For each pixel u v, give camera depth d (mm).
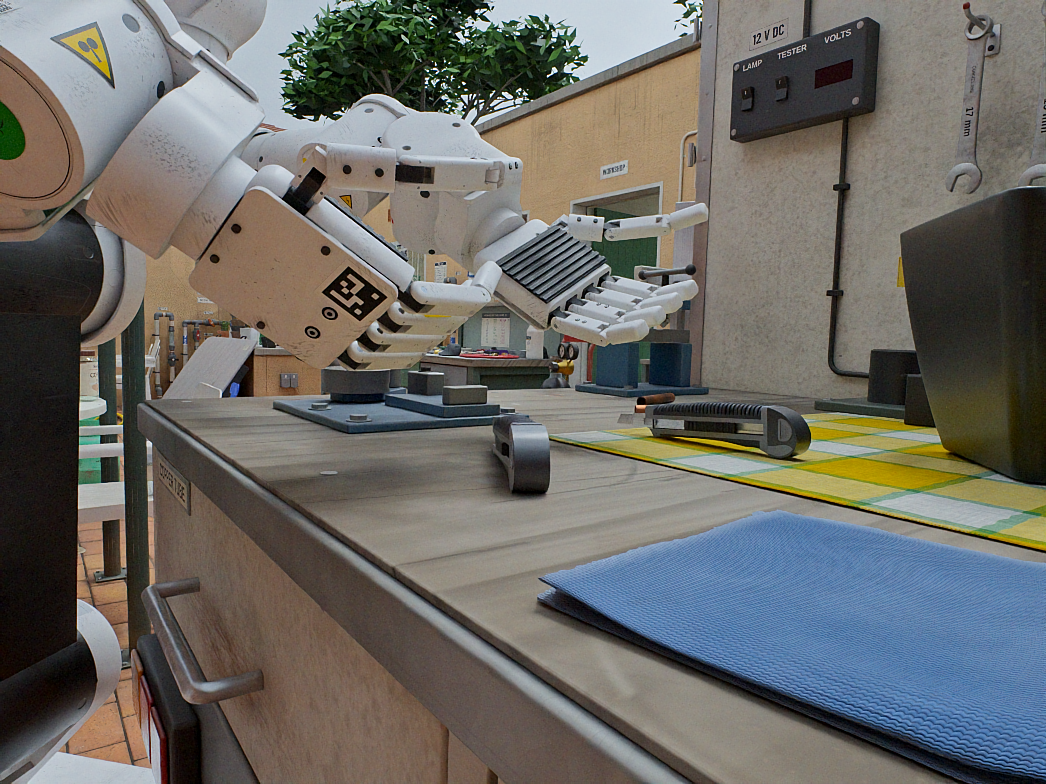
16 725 618
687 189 4641
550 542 270
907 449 525
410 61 14940
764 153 1087
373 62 13142
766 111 1042
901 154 916
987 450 436
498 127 6420
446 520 298
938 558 239
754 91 1058
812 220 1024
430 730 231
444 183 326
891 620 188
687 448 503
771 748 137
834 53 951
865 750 137
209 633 520
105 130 283
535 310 528
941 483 397
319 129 631
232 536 451
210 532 506
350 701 289
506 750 172
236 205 316
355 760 287
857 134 964
